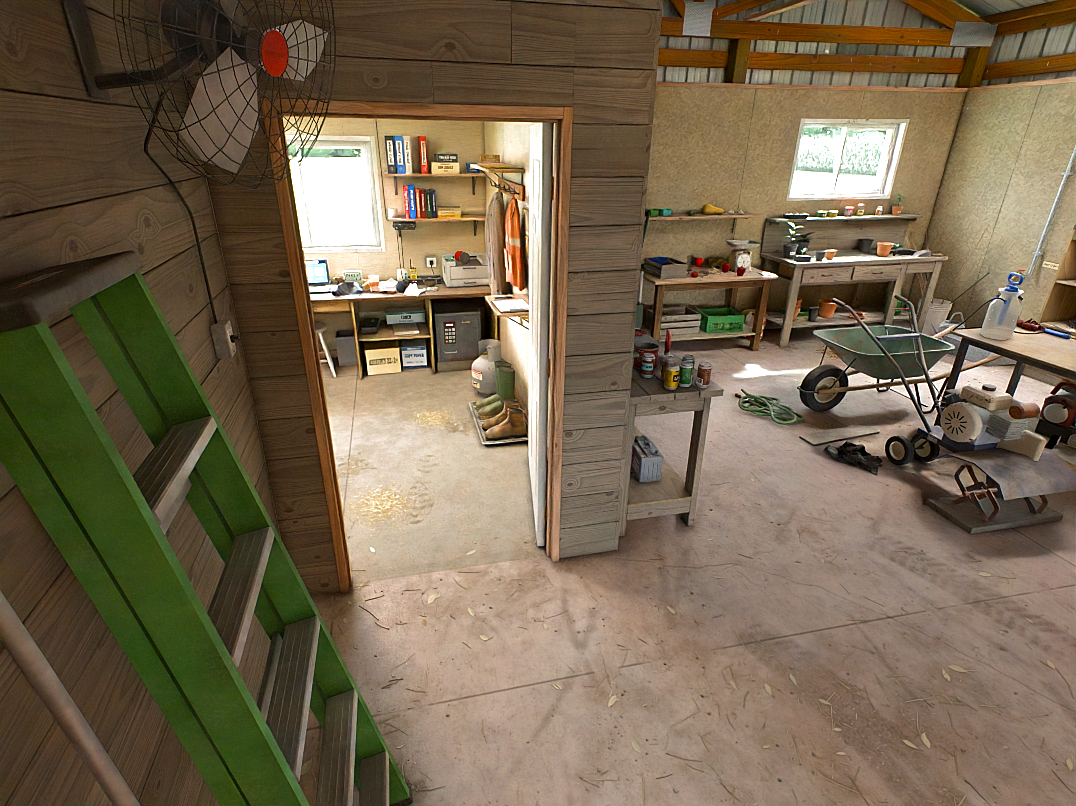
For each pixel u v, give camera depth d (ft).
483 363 15.934
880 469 13.017
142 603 2.999
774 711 7.467
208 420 3.862
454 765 6.776
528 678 7.859
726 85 18.726
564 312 8.282
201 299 6.103
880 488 12.301
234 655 3.330
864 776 6.742
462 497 11.800
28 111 3.448
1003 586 9.651
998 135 19.814
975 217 20.758
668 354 10.825
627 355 8.805
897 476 12.753
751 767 6.804
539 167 8.228
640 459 10.968
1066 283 17.006
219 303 6.704
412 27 6.562
